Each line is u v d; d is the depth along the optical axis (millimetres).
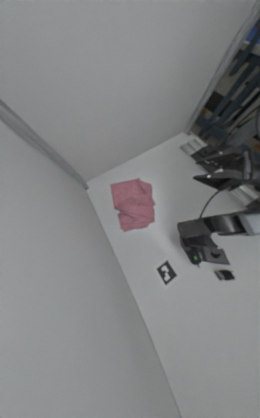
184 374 386
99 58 280
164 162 718
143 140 643
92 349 171
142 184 656
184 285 466
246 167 253
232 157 293
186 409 368
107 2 234
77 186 533
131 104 419
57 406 118
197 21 339
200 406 369
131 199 592
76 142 425
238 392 378
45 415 109
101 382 165
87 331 176
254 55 1089
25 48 224
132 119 477
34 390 108
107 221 578
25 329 115
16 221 158
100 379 165
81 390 139
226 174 261
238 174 251
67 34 235
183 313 434
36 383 110
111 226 567
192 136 800
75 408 129
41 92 274
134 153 705
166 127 660
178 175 676
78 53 258
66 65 262
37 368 113
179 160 721
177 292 457
